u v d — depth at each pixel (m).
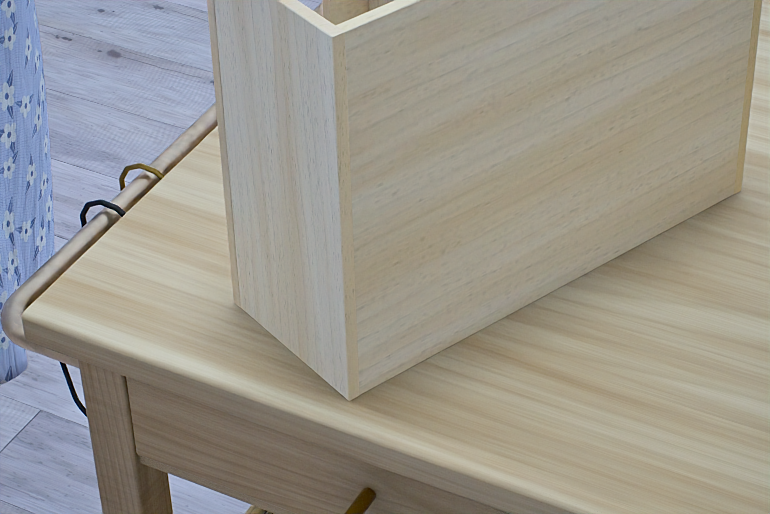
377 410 1.143
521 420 1.134
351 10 1.155
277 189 1.114
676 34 1.177
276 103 1.073
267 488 1.236
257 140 1.110
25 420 2.398
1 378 1.650
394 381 1.163
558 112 1.142
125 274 1.250
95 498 2.289
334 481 1.200
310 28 1.010
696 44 1.194
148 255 1.265
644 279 1.234
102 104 2.949
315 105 1.039
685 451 1.110
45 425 2.391
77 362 1.273
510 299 1.202
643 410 1.138
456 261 1.150
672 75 1.194
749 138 1.353
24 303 1.314
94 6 3.177
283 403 1.150
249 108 1.102
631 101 1.181
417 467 1.120
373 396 1.153
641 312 1.208
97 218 1.383
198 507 2.274
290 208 1.111
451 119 1.085
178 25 3.124
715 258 1.249
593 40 1.130
